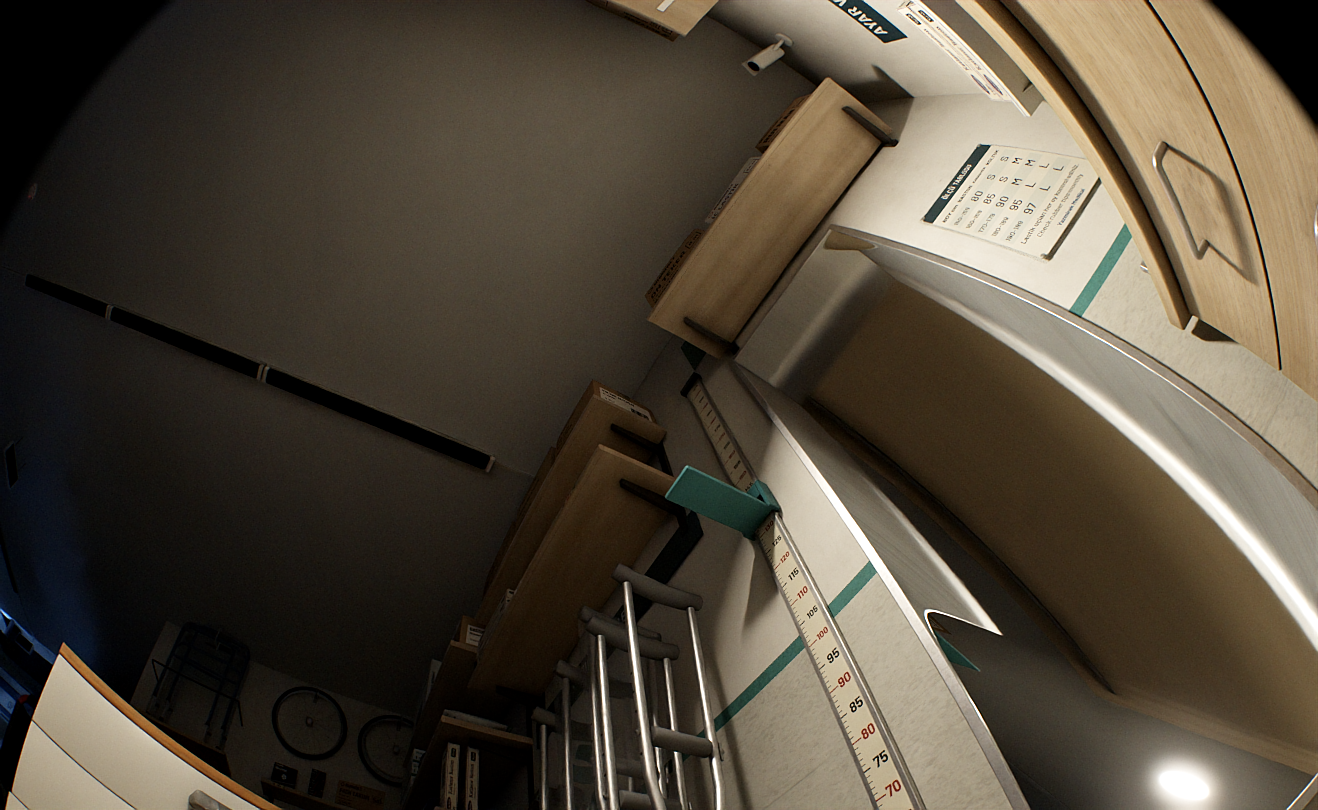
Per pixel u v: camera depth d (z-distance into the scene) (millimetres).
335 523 2315
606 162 1628
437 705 2171
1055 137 666
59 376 1184
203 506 2032
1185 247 306
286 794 2186
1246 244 201
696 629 1085
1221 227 221
